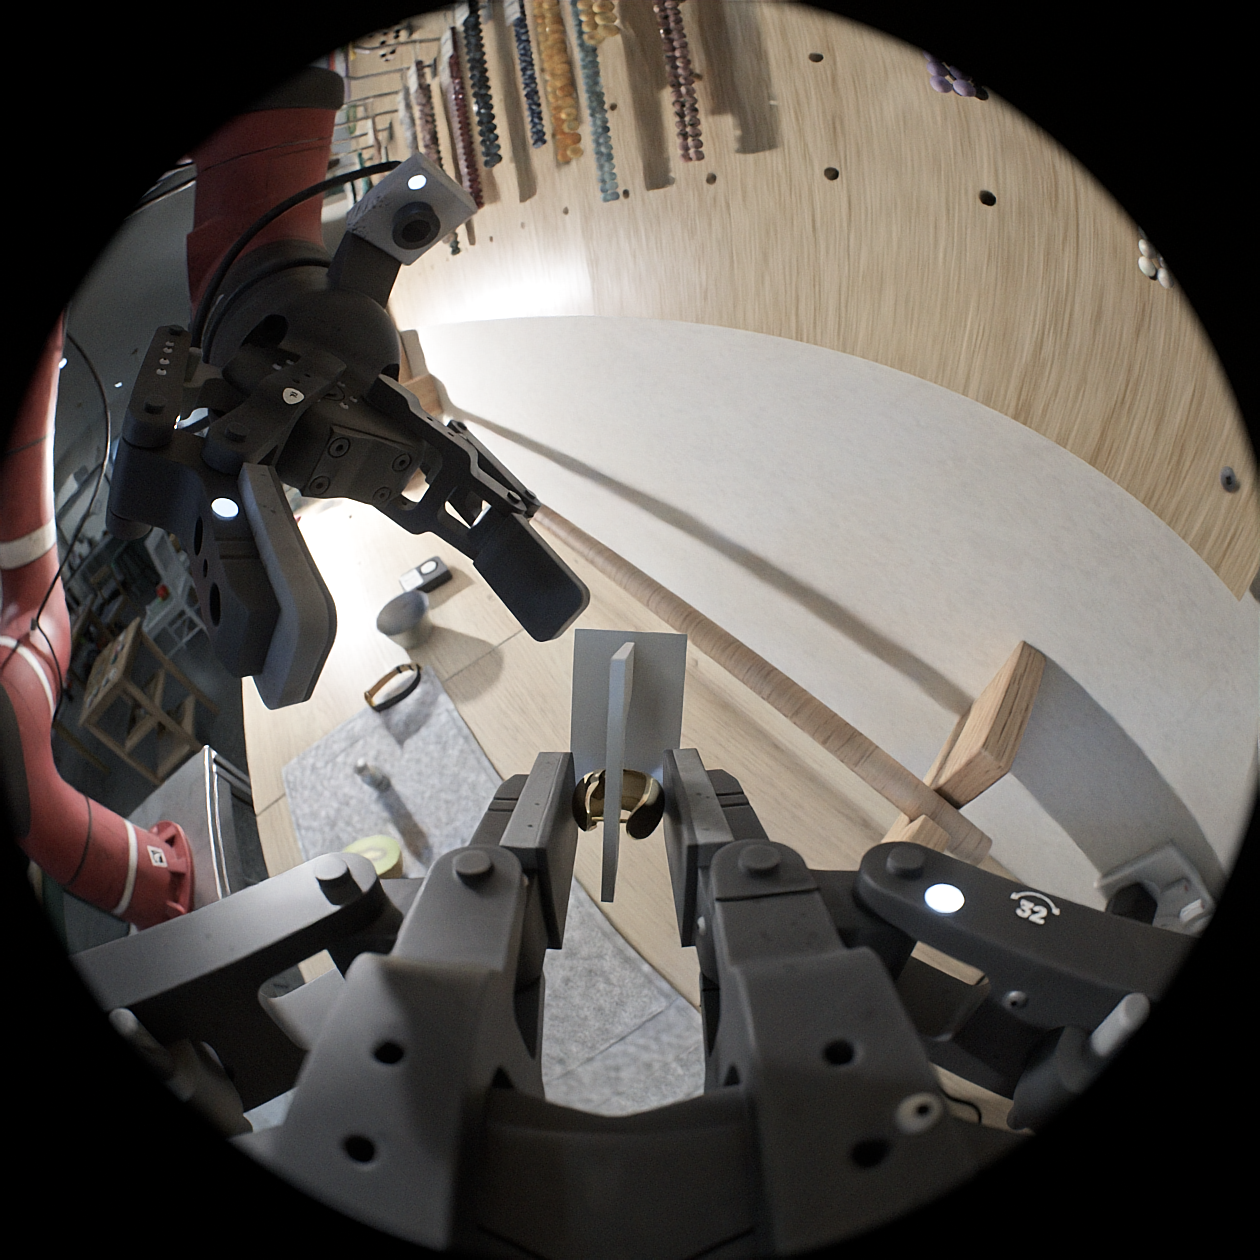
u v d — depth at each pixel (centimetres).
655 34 5.0
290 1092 13.8
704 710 40.3
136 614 262.9
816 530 23.1
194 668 187.1
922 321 10.0
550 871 5.6
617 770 6.7
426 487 78.8
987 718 13.4
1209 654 5.4
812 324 13.5
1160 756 8.5
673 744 11.7
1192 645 6.3
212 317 8.0
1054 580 12.3
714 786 7.9
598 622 49.1
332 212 38.9
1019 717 12.4
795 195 9.7
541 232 20.3
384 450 10.2
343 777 37.9
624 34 5.4
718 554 31.8
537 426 42.9
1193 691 6.4
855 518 20.4
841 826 31.1
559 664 45.8
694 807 6.4
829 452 19.4
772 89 6.0
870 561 21.1
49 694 13.7
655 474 32.3
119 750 91.8
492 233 23.5
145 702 99.9
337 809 35.4
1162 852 7.5
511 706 42.8
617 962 25.9
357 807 35.6
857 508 19.9
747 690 36.0
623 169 13.2
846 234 9.6
